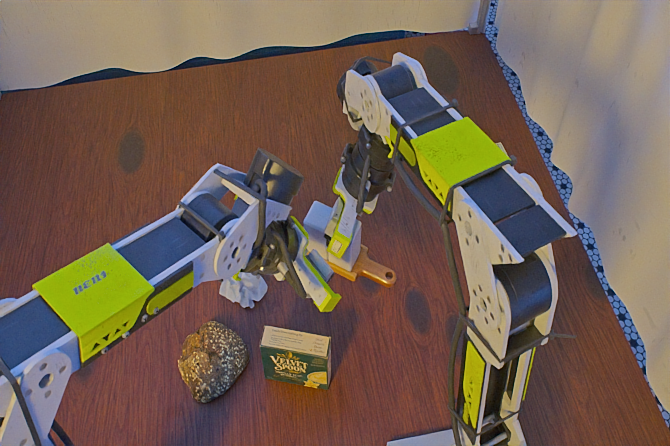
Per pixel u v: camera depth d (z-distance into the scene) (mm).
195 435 889
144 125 1270
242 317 1001
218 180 626
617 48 952
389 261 1058
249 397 921
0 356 433
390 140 636
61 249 1090
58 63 1329
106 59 1365
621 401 904
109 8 1263
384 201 1137
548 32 1130
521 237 475
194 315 1005
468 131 574
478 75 1338
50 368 443
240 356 930
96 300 484
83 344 460
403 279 1036
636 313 968
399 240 1084
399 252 1069
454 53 1383
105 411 914
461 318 575
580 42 1051
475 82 1324
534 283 509
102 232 1110
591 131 1060
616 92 939
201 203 590
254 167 637
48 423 468
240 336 981
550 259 518
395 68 654
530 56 1234
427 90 636
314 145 1225
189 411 911
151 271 524
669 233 867
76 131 1265
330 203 1137
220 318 1001
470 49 1390
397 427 889
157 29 1303
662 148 848
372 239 1087
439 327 982
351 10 1381
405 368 942
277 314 1003
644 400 904
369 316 997
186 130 1259
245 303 1015
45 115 1295
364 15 1400
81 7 1265
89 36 1315
